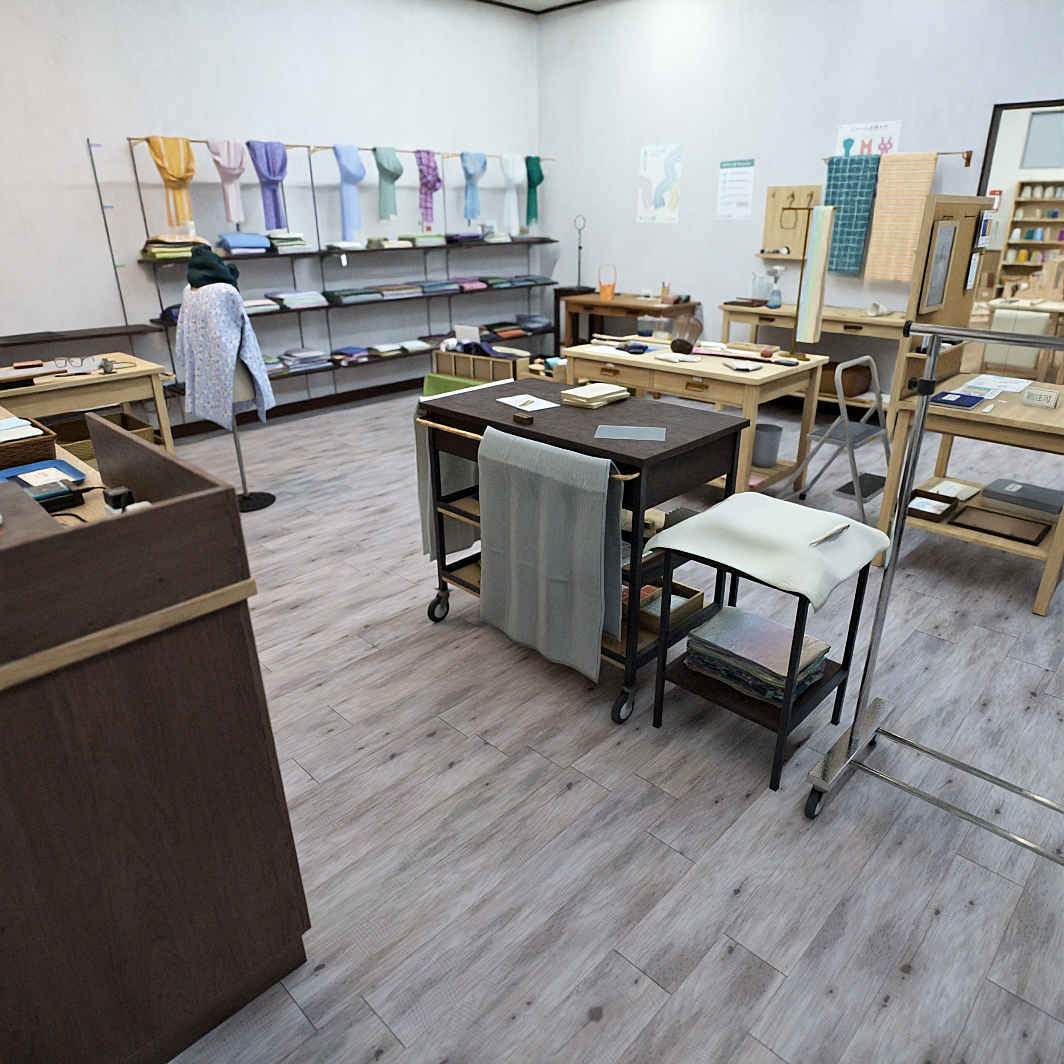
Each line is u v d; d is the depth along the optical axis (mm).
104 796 1119
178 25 4516
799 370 3601
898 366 2878
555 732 2216
